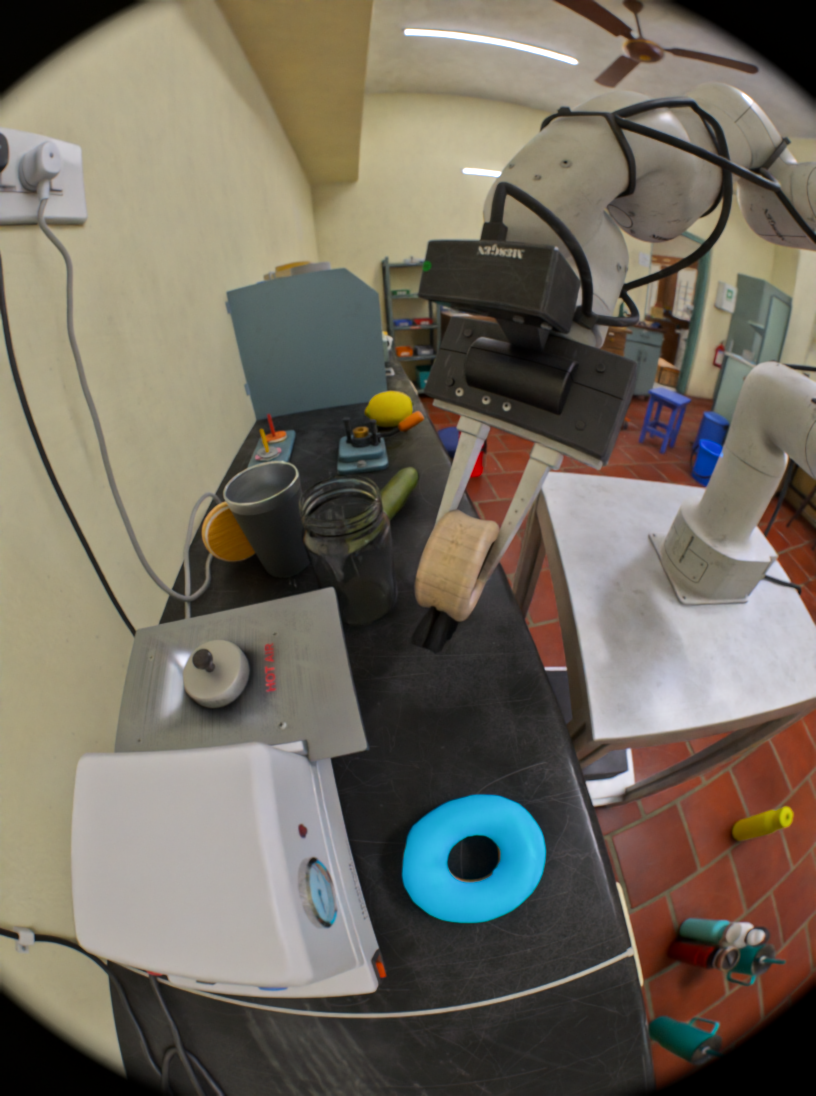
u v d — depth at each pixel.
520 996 0.091
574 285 0.125
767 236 0.111
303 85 0.529
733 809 0.581
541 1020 0.070
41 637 0.175
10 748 0.111
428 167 1.847
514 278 0.114
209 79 0.217
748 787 0.611
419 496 0.511
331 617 0.247
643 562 0.386
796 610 0.285
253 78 0.390
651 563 0.383
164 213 0.301
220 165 0.425
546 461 0.210
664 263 4.507
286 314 0.659
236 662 0.207
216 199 0.456
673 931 0.364
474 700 0.282
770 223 0.095
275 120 0.725
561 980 0.095
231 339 0.645
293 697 0.201
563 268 0.109
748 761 0.677
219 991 0.067
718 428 1.968
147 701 0.192
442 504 0.259
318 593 0.265
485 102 1.352
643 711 0.250
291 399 0.801
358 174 1.745
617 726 0.246
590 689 0.277
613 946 0.106
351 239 2.261
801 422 0.157
